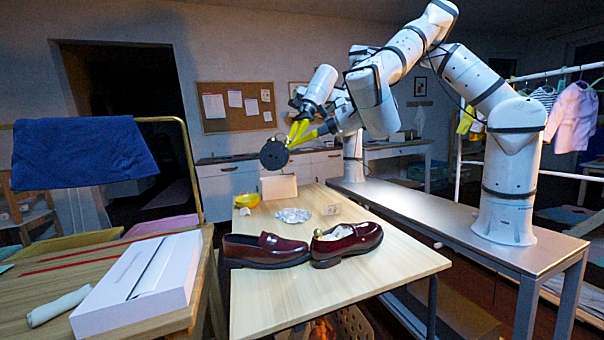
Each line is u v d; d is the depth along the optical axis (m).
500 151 0.623
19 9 1.875
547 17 3.260
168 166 6.041
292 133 0.904
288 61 2.692
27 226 1.846
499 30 3.647
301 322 0.466
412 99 3.413
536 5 2.856
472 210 0.886
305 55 2.748
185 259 0.535
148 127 5.968
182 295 0.445
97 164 0.690
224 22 2.396
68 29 1.996
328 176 2.628
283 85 2.720
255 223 0.919
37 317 0.423
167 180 5.391
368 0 2.454
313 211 1.002
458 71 0.708
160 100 6.271
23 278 0.587
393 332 1.152
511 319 1.177
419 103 3.449
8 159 2.008
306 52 2.746
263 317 0.460
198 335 0.532
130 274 0.491
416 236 2.063
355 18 2.861
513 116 0.580
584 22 3.377
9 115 1.962
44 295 0.516
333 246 0.595
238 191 2.301
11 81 1.931
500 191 0.639
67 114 2.092
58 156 0.657
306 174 2.527
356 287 0.525
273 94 2.688
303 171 2.509
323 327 1.045
